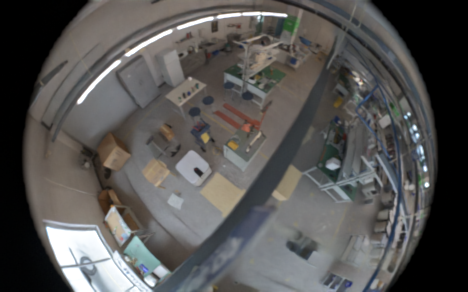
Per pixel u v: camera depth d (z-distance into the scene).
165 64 3.213
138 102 3.487
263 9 4.299
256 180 0.572
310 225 2.703
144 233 2.515
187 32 3.184
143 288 1.073
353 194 2.200
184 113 3.555
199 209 2.852
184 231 2.640
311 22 5.073
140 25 1.768
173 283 0.372
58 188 0.832
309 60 5.780
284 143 0.642
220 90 4.189
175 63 3.476
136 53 2.469
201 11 2.751
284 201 2.953
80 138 2.205
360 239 1.883
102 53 1.352
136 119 3.741
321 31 5.213
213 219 2.781
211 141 3.476
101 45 1.145
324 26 4.601
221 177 3.114
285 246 2.532
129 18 1.270
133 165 3.160
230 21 4.060
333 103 4.372
